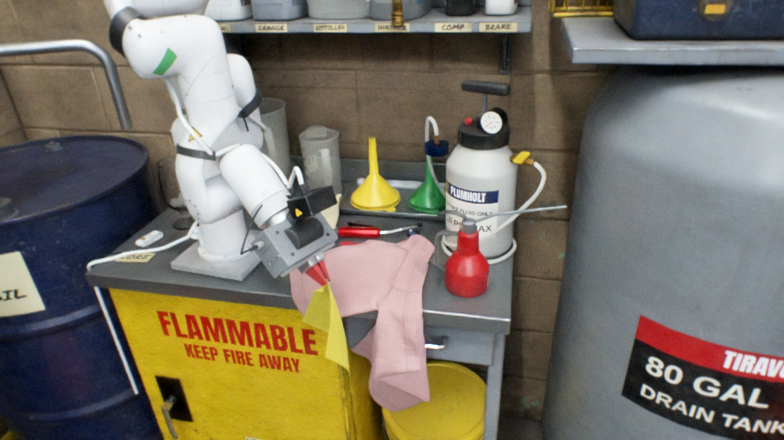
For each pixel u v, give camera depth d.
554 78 1.279
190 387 1.321
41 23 1.515
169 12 0.850
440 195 1.344
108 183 1.310
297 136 1.510
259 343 1.186
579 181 1.053
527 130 1.355
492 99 1.337
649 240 0.870
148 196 1.399
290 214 0.854
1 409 1.400
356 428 1.323
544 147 1.367
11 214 1.164
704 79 0.818
